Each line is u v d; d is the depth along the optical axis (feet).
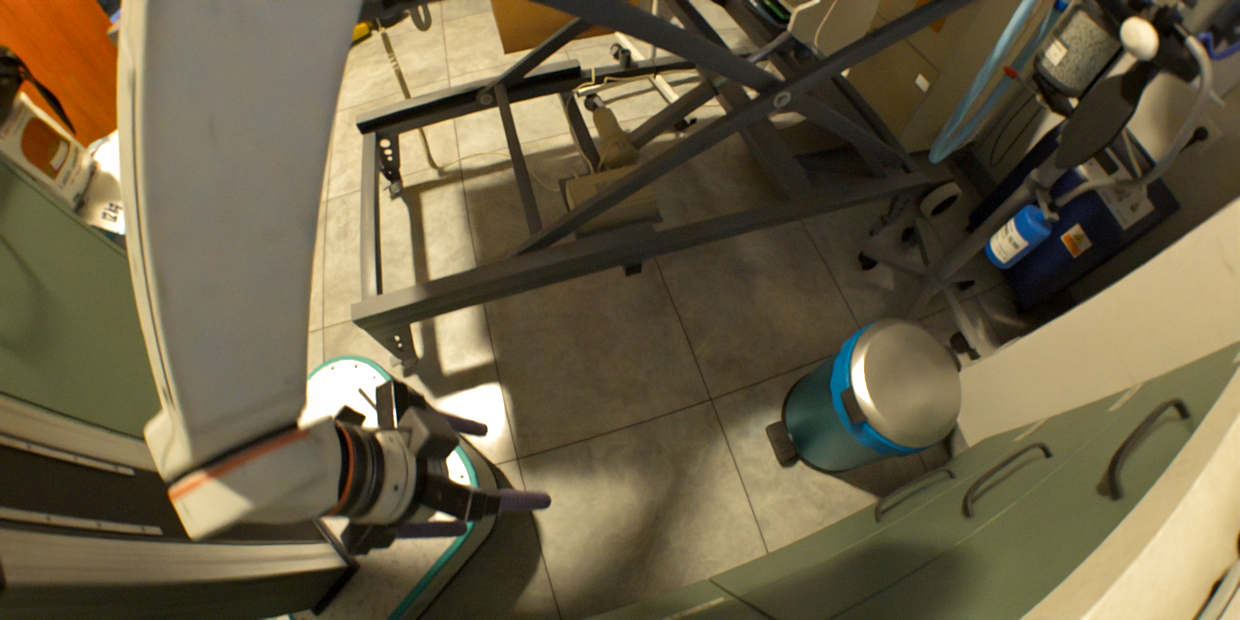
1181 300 1.375
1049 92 1.814
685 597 2.300
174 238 0.315
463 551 2.562
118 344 2.659
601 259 3.096
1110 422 1.465
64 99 3.173
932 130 3.961
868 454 2.607
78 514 0.881
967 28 2.756
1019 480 1.572
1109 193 2.593
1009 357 2.630
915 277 3.851
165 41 0.224
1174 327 1.430
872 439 2.399
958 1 1.948
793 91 2.365
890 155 3.411
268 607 1.669
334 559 2.163
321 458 0.727
